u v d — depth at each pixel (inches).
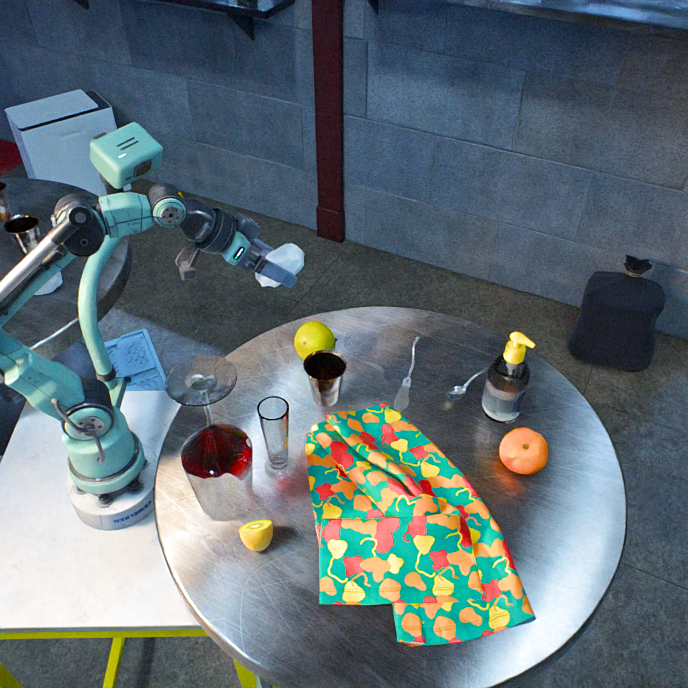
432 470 38.68
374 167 111.52
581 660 69.19
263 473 38.68
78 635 37.23
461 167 104.01
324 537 35.04
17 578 38.40
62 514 41.50
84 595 37.68
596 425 41.24
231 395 43.09
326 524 35.49
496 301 111.34
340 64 101.70
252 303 111.10
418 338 46.39
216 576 34.11
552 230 103.47
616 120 88.95
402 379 44.08
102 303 50.53
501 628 32.03
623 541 35.49
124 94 127.85
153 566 38.98
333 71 102.73
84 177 129.27
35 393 34.23
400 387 43.56
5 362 33.55
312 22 99.29
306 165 117.94
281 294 112.82
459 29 91.15
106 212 29.52
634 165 91.51
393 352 45.95
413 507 35.26
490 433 40.79
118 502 40.05
